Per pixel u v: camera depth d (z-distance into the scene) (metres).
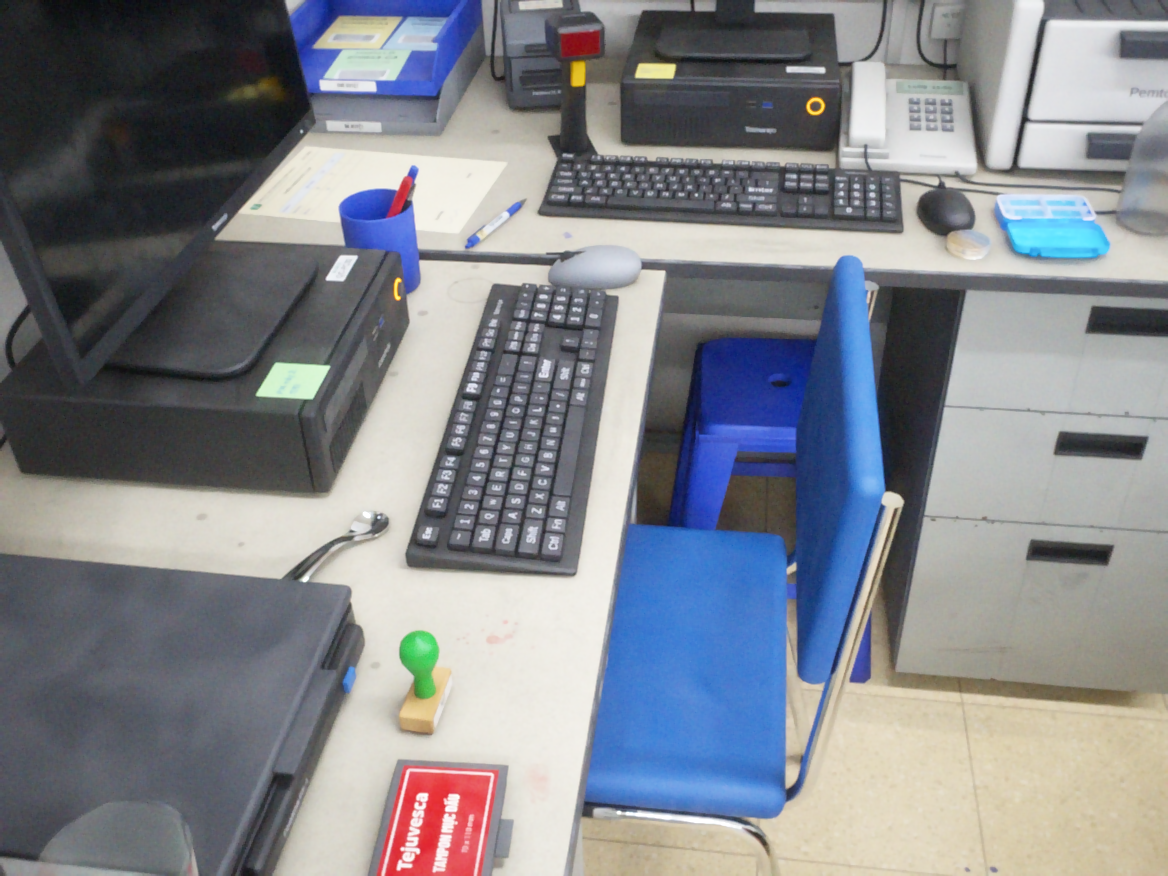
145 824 0.743
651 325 1.288
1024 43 1.453
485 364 1.189
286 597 0.900
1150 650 1.711
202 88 1.046
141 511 1.063
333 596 0.899
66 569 0.931
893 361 2.032
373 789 0.820
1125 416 1.489
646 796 1.180
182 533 1.037
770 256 1.402
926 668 1.794
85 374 0.888
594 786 1.185
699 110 1.616
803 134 1.616
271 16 1.171
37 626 0.883
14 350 1.182
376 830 0.793
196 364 1.051
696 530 1.474
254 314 1.116
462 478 1.060
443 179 1.593
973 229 1.442
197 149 1.039
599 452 1.113
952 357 1.478
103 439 1.060
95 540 1.033
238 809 0.750
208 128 1.057
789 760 1.742
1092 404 1.483
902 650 1.779
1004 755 1.739
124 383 1.053
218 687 0.831
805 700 1.830
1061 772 1.712
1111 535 1.599
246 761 0.780
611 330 1.268
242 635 0.870
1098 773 1.709
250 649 0.858
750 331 2.223
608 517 1.039
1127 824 1.642
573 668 0.902
